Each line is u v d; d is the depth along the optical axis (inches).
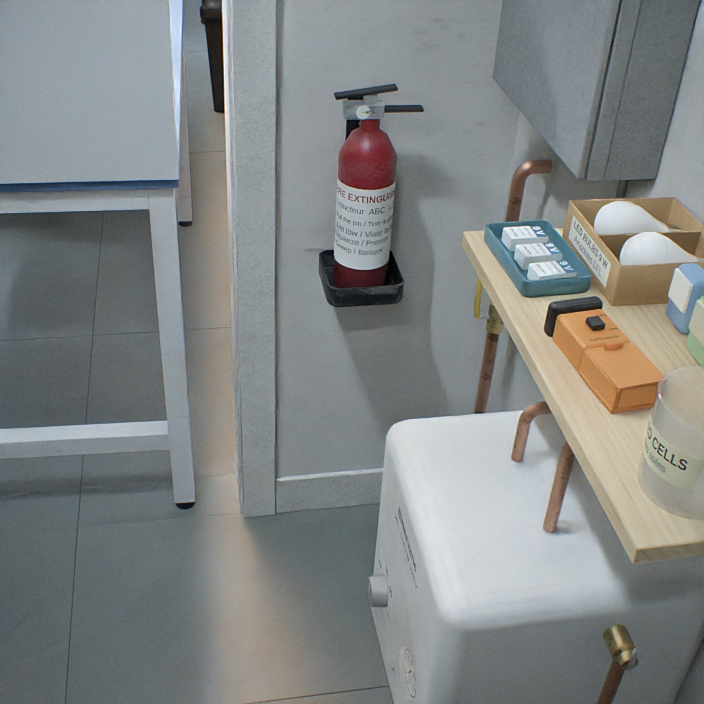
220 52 146.82
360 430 77.56
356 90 57.29
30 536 77.12
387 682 67.65
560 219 57.56
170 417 74.48
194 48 179.90
